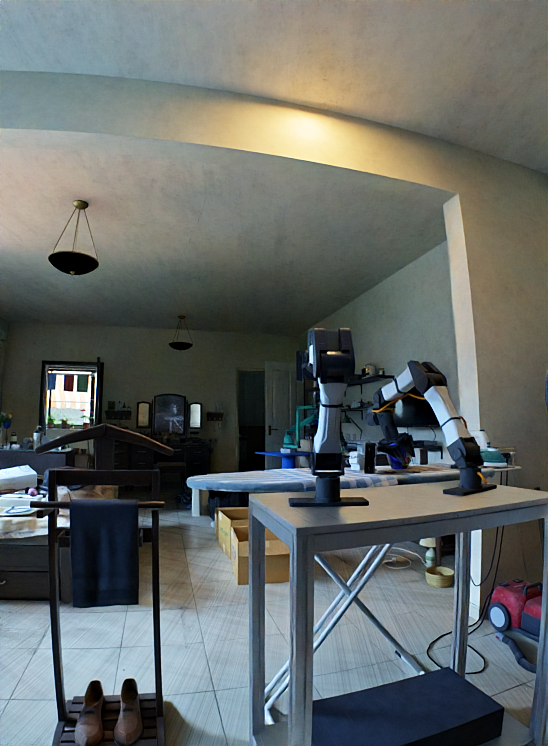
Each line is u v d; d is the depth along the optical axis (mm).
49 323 6741
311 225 3450
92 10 1418
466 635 1254
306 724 722
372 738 880
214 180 2777
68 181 2699
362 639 1839
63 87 1734
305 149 2008
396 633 1877
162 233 3584
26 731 1098
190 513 4795
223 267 4416
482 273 2198
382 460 4336
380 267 4368
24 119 1671
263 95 1978
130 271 4486
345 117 2103
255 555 1105
